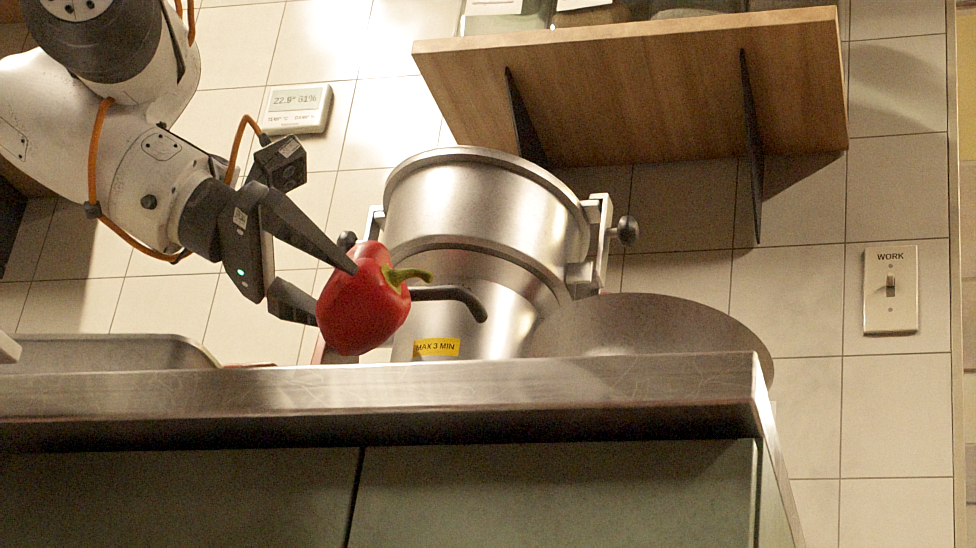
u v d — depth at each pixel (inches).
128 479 33.39
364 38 73.35
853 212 62.51
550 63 59.81
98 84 40.03
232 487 32.72
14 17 78.38
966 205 157.56
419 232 48.20
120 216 41.09
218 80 74.06
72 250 70.73
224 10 76.32
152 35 39.02
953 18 66.17
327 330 41.95
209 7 76.65
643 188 65.45
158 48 39.92
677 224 64.15
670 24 57.81
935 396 57.68
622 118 62.86
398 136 69.89
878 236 61.69
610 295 33.08
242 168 70.98
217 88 73.82
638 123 63.10
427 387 31.69
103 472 33.63
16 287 70.35
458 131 64.62
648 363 30.81
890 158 63.41
